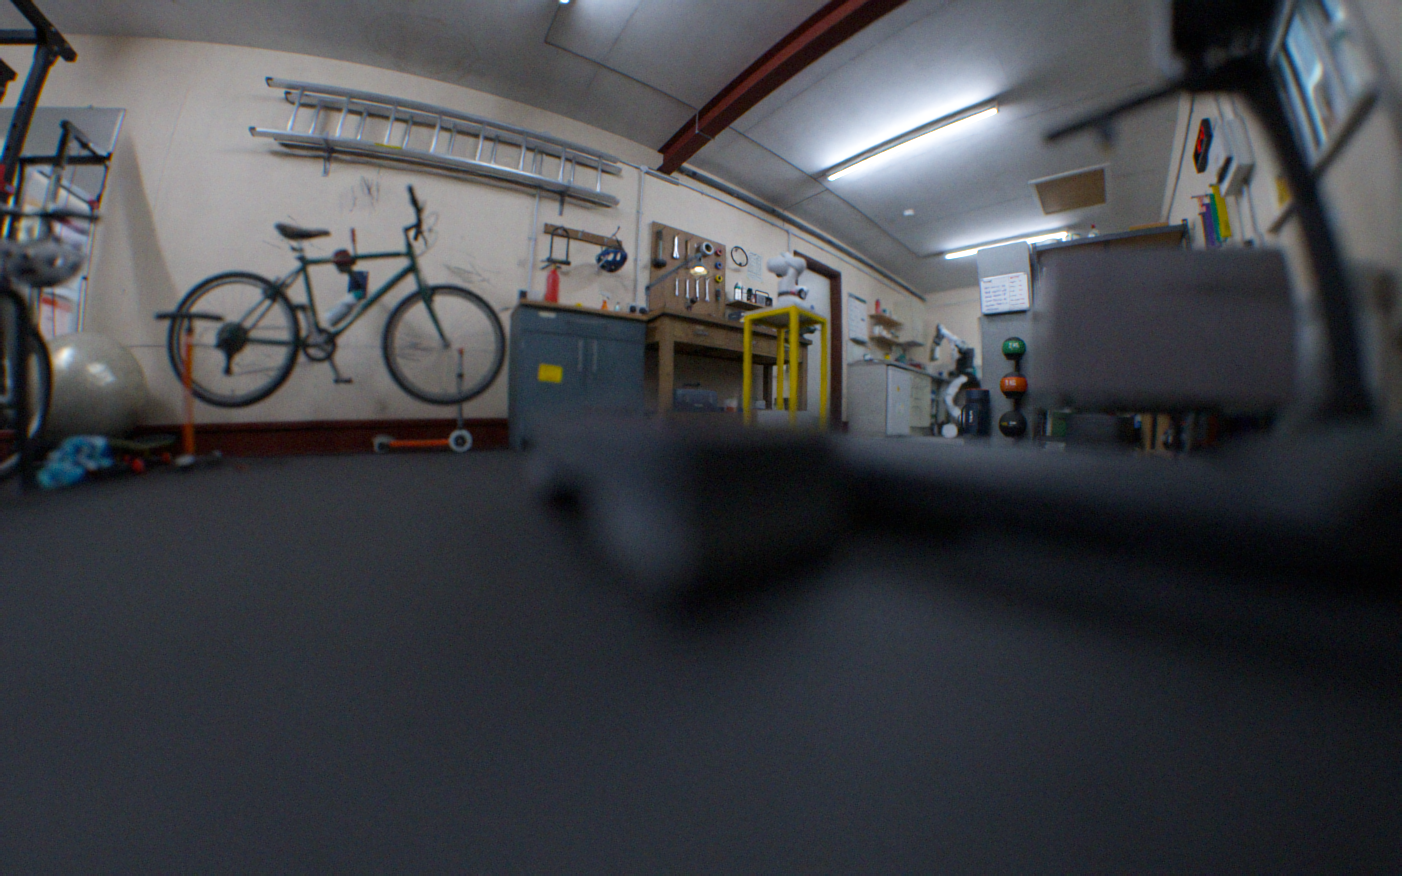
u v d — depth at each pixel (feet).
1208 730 0.405
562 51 5.482
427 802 0.421
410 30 4.200
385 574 1.231
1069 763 0.465
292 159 4.262
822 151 8.831
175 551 0.988
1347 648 0.333
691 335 8.178
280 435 4.785
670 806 0.493
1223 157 2.636
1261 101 0.968
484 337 7.110
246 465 3.538
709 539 1.144
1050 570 1.056
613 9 4.664
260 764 0.365
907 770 0.538
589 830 0.435
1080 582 0.973
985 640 0.922
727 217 10.745
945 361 19.159
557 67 5.876
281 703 0.512
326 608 0.914
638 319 7.705
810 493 1.428
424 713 0.614
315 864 0.262
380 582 1.160
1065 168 7.361
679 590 1.104
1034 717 0.600
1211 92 1.228
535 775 0.524
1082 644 0.811
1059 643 0.840
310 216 4.705
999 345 9.138
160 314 2.410
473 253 6.747
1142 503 0.964
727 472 1.177
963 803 0.447
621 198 8.629
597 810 0.473
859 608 1.189
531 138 7.057
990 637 0.933
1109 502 1.057
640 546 1.170
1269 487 0.632
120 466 2.150
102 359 2.231
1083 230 10.035
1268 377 1.640
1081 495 1.139
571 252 8.047
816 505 1.454
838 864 0.382
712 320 8.361
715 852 0.413
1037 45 4.252
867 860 0.382
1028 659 0.800
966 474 1.496
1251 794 0.250
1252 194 2.535
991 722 0.616
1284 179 1.022
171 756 0.287
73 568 0.584
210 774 0.301
